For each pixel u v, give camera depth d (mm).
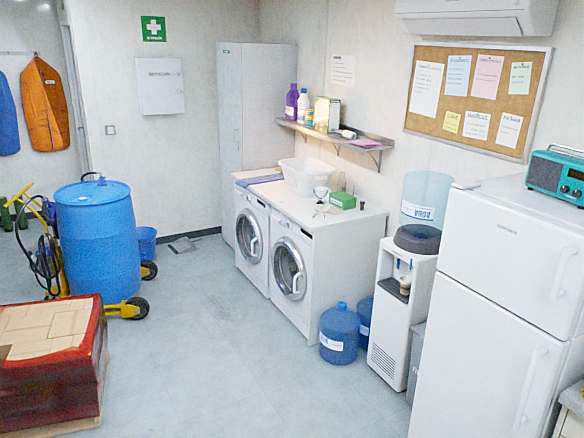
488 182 1795
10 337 2344
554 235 1404
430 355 1985
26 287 3646
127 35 3682
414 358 2487
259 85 3617
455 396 1892
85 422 2391
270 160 3906
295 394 2653
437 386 1978
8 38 4309
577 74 1857
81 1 3446
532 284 1497
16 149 4592
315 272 2864
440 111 2492
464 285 1772
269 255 3439
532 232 1467
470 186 1710
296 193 3266
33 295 3541
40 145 4674
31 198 2897
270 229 3360
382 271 2644
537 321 1504
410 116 2696
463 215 1701
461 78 2336
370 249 3045
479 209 1633
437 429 2024
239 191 3680
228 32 4082
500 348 1652
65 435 2337
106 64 3679
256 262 3581
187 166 4325
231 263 4133
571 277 1379
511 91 2106
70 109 4779
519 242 1514
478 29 2057
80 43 3537
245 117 3652
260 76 3595
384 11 2760
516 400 1628
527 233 1483
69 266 3148
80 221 2986
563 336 1434
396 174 2904
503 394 1674
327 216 2902
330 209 2936
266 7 4026
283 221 3128
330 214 2936
